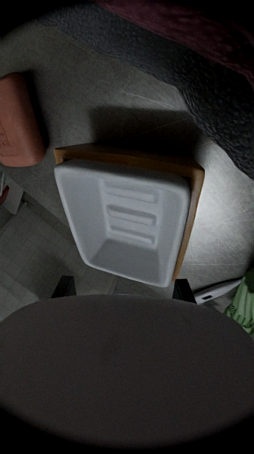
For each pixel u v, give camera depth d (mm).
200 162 136
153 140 137
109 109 129
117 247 196
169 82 64
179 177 107
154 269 183
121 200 159
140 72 103
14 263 1846
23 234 2021
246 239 170
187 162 112
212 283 238
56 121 149
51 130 157
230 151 69
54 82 122
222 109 57
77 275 2249
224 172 134
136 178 106
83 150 119
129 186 145
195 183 108
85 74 113
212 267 215
